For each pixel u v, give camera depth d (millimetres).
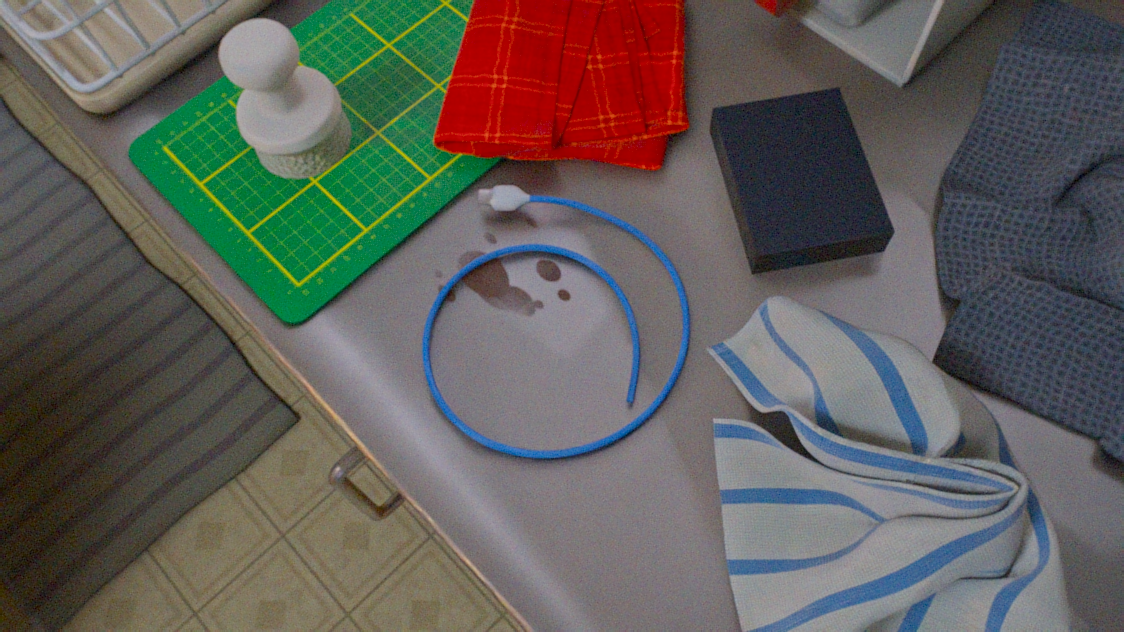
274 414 1308
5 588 1226
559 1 552
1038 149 503
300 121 495
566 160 523
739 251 491
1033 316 447
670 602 411
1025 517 393
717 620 406
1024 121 510
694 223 500
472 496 438
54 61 532
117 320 1394
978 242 481
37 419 1327
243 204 517
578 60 535
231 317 1395
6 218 1491
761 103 506
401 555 1218
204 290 1419
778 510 425
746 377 455
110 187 1517
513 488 438
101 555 1228
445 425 454
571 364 466
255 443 1290
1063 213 466
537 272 491
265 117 495
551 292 485
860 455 384
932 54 528
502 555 424
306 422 1311
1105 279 444
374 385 466
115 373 1353
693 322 473
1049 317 445
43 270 1443
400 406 460
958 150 507
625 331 473
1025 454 433
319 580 1209
